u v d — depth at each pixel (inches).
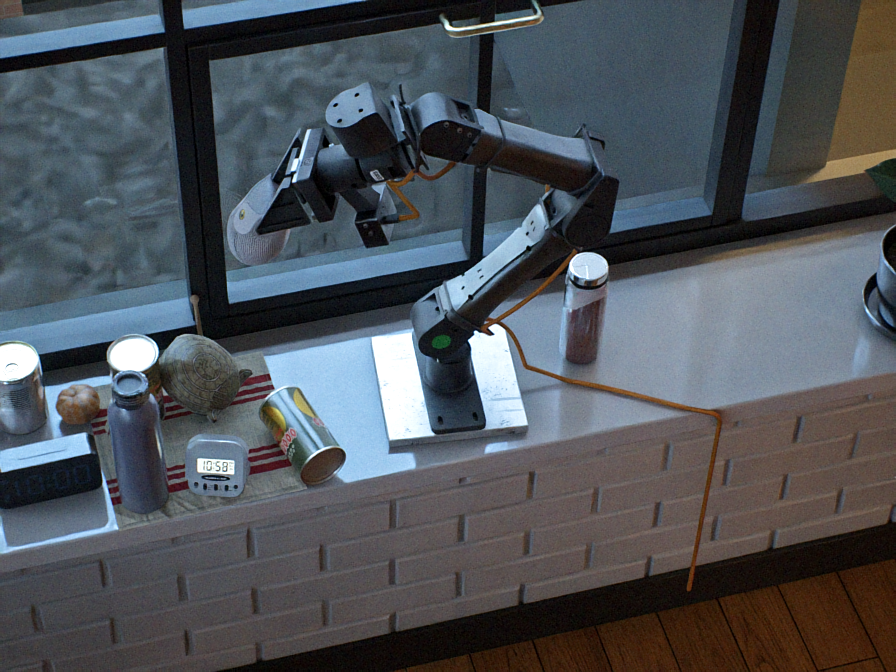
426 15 101.92
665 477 130.32
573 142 101.30
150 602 125.14
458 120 97.22
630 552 135.44
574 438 110.12
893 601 141.58
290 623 130.63
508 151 98.80
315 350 114.00
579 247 104.61
